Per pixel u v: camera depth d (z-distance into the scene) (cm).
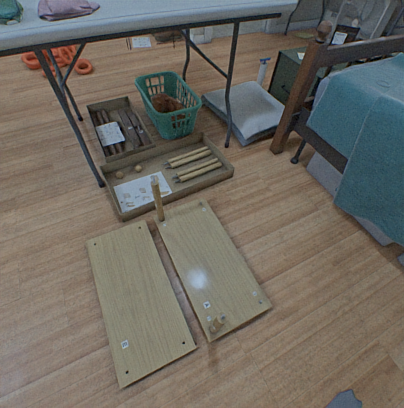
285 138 134.6
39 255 100.8
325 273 101.0
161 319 85.3
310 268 102.1
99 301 91.0
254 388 76.9
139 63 208.1
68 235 106.9
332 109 103.2
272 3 85.4
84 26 66.2
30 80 185.4
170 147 138.1
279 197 124.5
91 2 73.5
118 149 136.2
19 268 97.1
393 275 101.5
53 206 115.8
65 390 74.6
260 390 76.7
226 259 98.4
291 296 94.9
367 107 90.1
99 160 135.4
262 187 128.0
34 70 195.1
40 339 82.6
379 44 109.1
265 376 78.9
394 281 99.9
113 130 145.7
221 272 95.0
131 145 143.2
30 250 101.9
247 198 123.2
